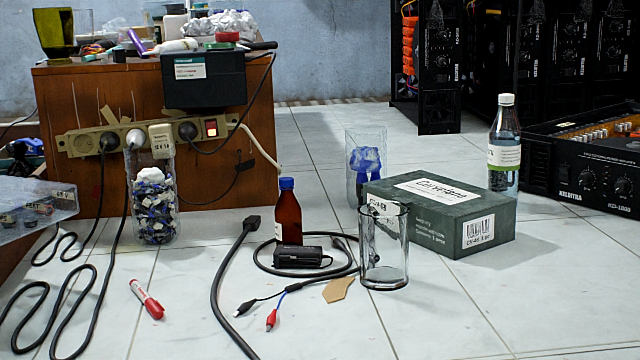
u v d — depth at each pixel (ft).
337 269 3.909
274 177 5.072
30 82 9.024
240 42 5.542
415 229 4.270
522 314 3.365
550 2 6.946
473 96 8.823
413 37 7.651
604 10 7.110
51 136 4.788
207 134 4.764
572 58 7.071
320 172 5.974
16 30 8.824
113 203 4.976
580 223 4.544
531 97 7.401
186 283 3.853
